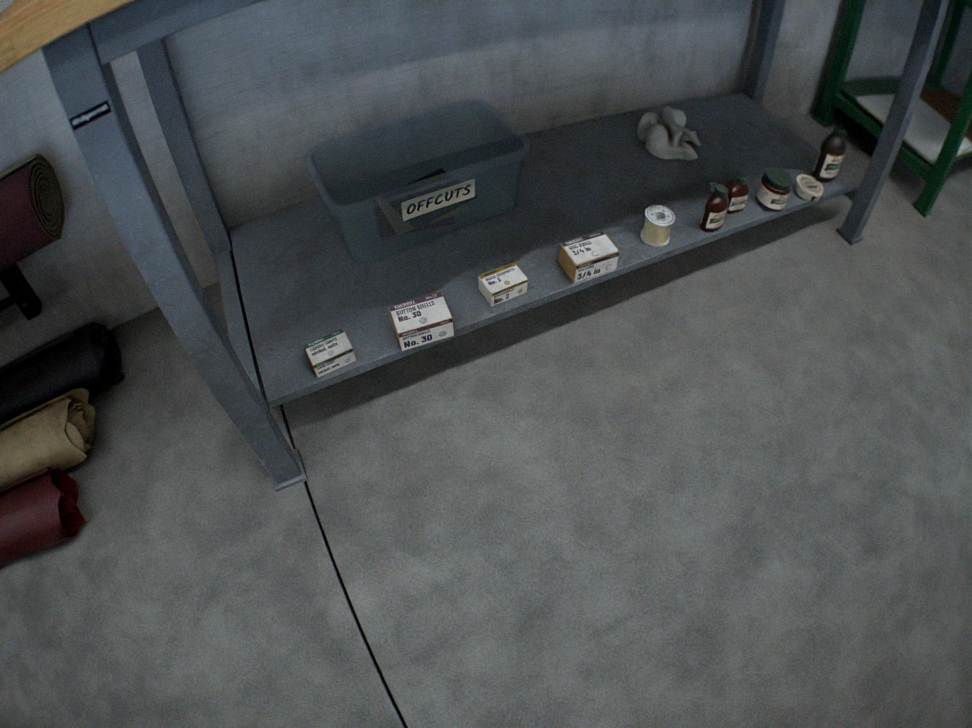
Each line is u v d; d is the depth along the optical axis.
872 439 1.021
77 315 1.148
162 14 0.378
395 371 1.150
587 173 1.257
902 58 1.814
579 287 1.062
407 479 1.010
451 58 1.160
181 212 1.125
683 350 1.172
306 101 1.086
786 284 1.287
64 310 1.116
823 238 1.394
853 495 0.950
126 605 0.830
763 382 1.119
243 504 0.973
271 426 0.867
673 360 1.157
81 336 1.053
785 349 1.169
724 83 1.552
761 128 1.419
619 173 1.259
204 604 0.851
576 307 1.243
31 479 0.860
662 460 1.023
